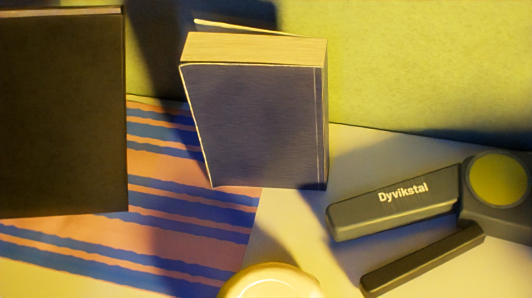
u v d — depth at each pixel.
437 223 0.635
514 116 0.639
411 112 0.671
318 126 0.580
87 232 0.656
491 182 0.615
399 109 0.672
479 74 0.605
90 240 0.651
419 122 0.681
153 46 0.681
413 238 0.628
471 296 0.590
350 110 0.691
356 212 0.614
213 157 0.637
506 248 0.614
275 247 0.634
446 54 0.595
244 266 0.625
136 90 0.750
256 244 0.637
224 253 0.633
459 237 0.595
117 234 0.652
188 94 0.560
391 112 0.678
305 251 0.629
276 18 0.610
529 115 0.632
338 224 0.609
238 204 0.662
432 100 0.649
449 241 0.594
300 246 0.633
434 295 0.594
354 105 0.683
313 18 0.599
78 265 0.636
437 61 0.605
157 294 0.614
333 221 0.611
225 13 0.619
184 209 0.663
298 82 0.536
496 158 0.630
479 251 0.614
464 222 0.616
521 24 0.545
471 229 0.598
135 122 0.729
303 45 0.532
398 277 0.579
